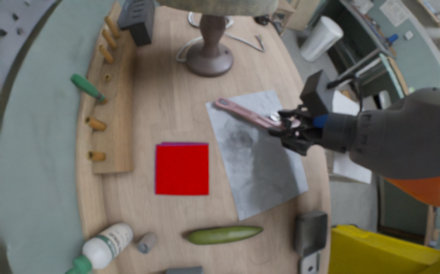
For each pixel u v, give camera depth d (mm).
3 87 71
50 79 153
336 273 547
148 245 215
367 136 114
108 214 263
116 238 200
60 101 182
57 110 176
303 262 231
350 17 995
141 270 240
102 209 253
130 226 260
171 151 287
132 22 281
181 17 375
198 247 255
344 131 146
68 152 200
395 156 78
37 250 91
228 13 124
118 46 262
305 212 269
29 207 103
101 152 207
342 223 1048
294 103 319
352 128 139
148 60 335
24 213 92
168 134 298
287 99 320
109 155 216
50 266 99
